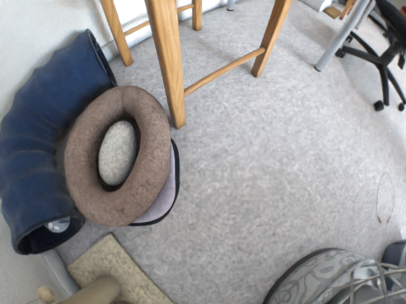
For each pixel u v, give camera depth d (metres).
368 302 0.110
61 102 0.389
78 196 0.338
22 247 0.251
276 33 0.409
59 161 0.496
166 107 0.559
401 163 0.498
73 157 0.370
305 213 0.453
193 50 0.648
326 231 0.431
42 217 0.254
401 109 0.576
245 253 0.420
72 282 0.343
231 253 0.421
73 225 0.418
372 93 0.620
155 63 0.624
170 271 0.403
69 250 0.402
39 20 0.288
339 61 0.673
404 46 0.314
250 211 0.458
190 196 0.471
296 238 0.429
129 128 0.446
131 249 0.419
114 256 0.391
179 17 0.695
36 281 0.226
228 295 0.378
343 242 0.413
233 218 0.453
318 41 0.714
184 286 0.388
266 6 0.806
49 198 0.303
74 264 0.370
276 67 0.627
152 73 0.607
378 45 0.834
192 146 0.517
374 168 0.494
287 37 0.702
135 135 0.462
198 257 0.417
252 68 0.580
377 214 0.428
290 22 0.757
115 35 0.472
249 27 0.713
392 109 0.600
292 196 0.470
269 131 0.536
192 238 0.435
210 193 0.475
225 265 0.410
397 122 0.575
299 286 0.296
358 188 0.471
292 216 0.451
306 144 0.523
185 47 0.654
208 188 0.479
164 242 0.429
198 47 0.654
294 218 0.449
